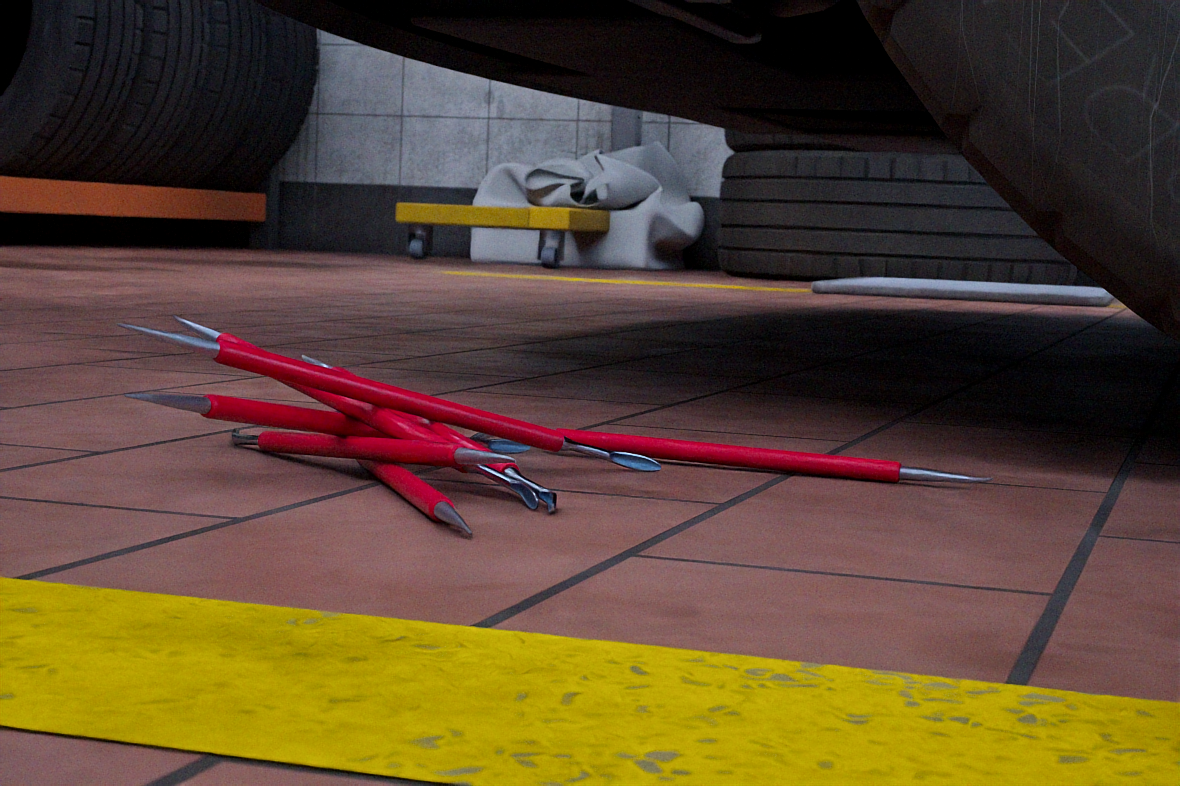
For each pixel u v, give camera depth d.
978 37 0.640
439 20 0.980
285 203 4.440
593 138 4.217
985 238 3.382
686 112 1.608
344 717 0.306
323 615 0.383
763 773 0.284
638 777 0.279
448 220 3.907
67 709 0.304
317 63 4.209
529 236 3.866
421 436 0.575
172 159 3.860
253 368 0.565
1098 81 0.629
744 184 3.536
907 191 3.357
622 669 0.347
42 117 3.385
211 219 4.086
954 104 0.652
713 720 0.314
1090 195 0.635
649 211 3.819
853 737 0.307
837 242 3.394
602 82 1.317
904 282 2.965
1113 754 0.304
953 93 0.651
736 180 3.570
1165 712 0.333
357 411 0.592
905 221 3.360
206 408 0.547
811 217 3.414
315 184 4.415
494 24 0.973
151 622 0.370
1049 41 0.633
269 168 4.238
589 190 3.781
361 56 4.363
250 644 0.355
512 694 0.325
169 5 3.621
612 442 0.664
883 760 0.294
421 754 0.286
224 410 0.551
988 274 3.393
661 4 1.665
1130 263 0.637
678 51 1.070
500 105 4.274
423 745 0.291
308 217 4.425
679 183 4.074
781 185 3.455
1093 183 0.633
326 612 0.386
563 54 1.117
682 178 4.083
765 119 1.703
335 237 4.408
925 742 0.306
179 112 3.740
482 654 0.354
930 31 0.648
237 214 4.187
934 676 0.352
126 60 3.504
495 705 0.317
